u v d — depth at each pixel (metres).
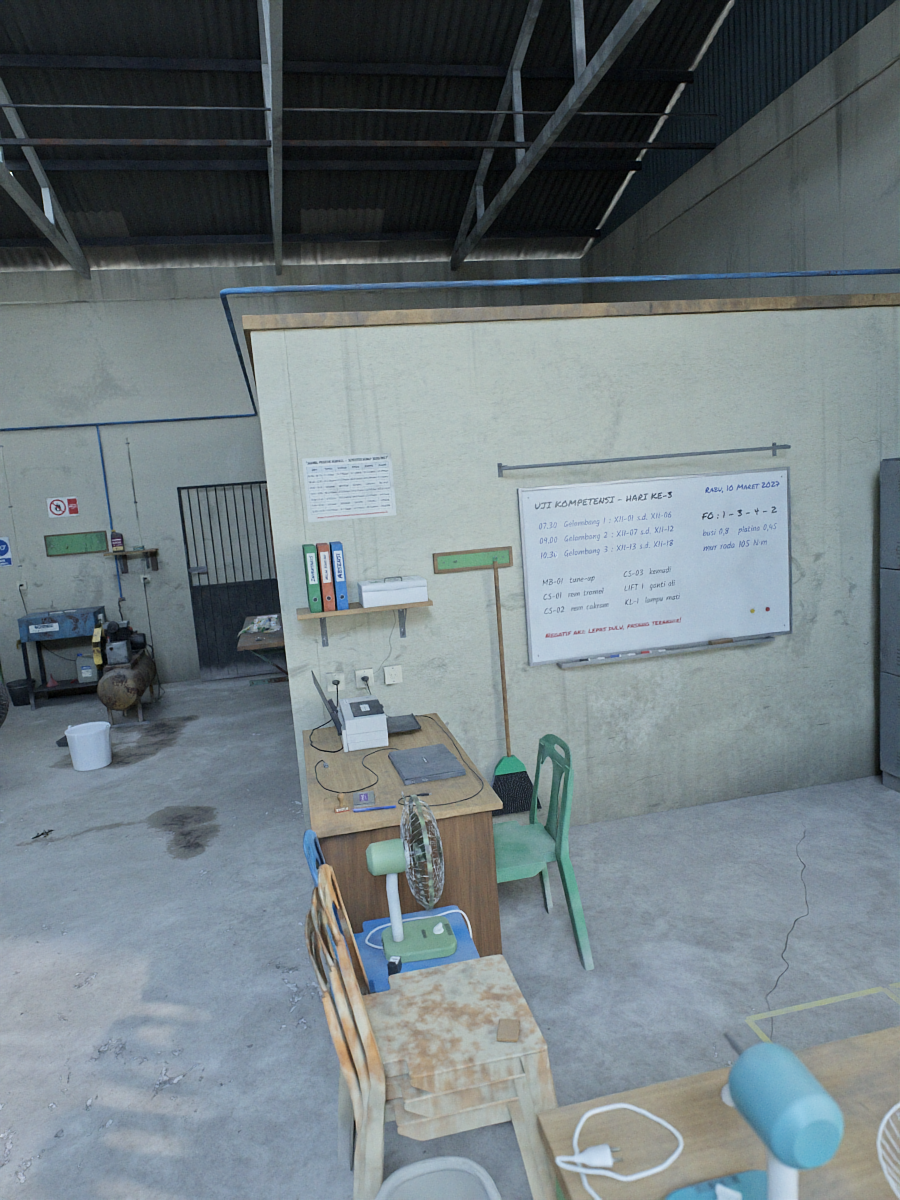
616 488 4.039
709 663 4.290
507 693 4.075
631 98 6.719
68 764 6.016
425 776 2.977
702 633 4.240
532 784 4.093
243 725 6.700
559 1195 1.352
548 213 8.179
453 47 5.959
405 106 6.485
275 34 4.020
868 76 4.554
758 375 4.138
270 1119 2.395
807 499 4.287
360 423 3.755
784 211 5.423
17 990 3.159
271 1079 2.561
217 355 8.263
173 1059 2.691
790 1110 0.907
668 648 4.207
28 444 8.004
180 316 8.144
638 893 3.517
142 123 6.300
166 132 6.436
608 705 4.199
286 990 3.021
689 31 6.114
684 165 6.778
